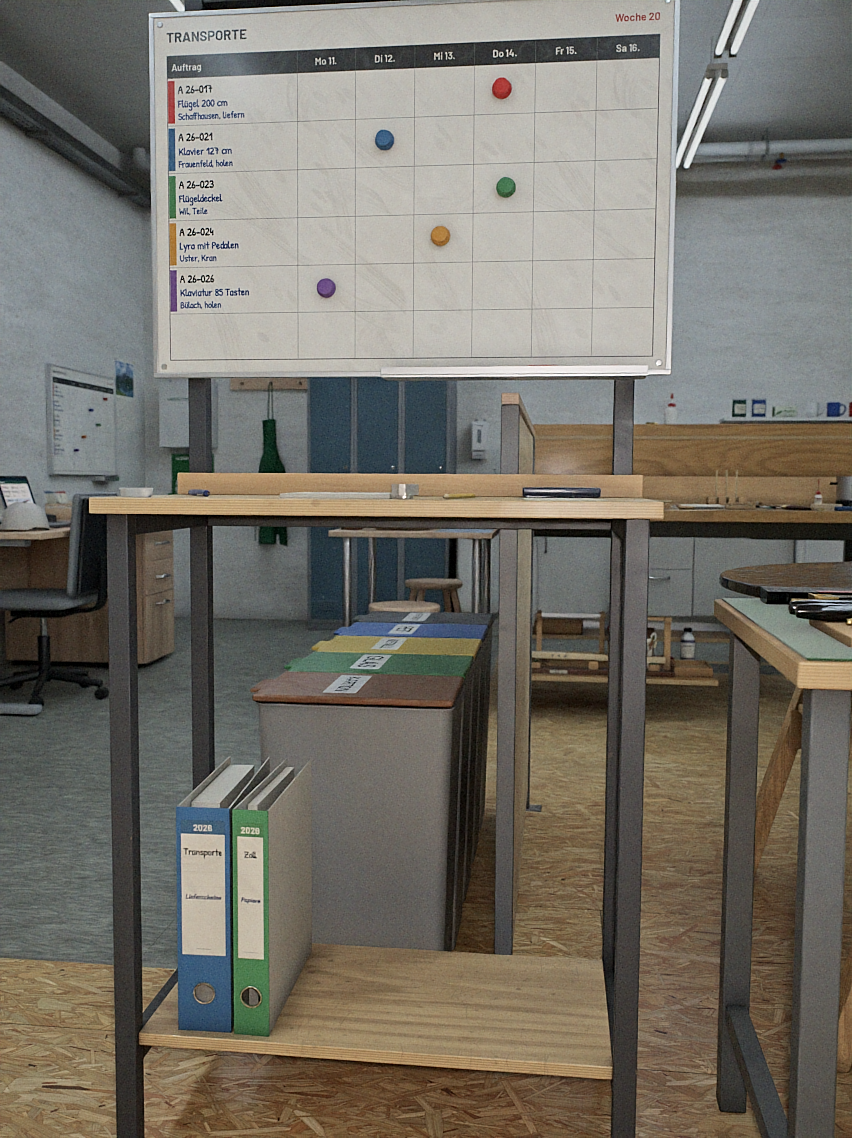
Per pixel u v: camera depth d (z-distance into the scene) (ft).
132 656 4.918
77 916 7.973
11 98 17.857
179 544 25.145
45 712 14.925
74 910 8.083
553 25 5.467
